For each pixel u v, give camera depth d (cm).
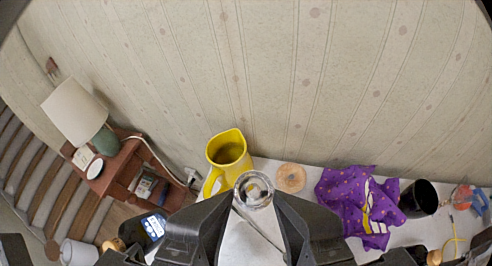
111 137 50.1
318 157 37.6
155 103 40.9
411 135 20.9
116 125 69.4
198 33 21.2
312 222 5.9
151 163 70.2
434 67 10.6
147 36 23.3
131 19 20.6
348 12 12.6
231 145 36.4
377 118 22.2
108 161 52.3
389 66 14.9
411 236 19.8
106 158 53.7
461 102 9.9
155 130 56.0
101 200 109.7
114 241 13.1
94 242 95.0
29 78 41.4
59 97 27.0
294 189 33.6
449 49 7.2
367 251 21.2
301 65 20.8
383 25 11.5
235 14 17.5
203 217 7.1
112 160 52.3
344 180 29.2
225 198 10.8
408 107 17.5
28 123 46.4
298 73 22.0
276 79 24.3
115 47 26.9
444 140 16.7
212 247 8.5
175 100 37.0
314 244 5.4
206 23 19.5
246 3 15.9
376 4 10.2
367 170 26.9
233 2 16.2
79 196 102.4
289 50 19.6
